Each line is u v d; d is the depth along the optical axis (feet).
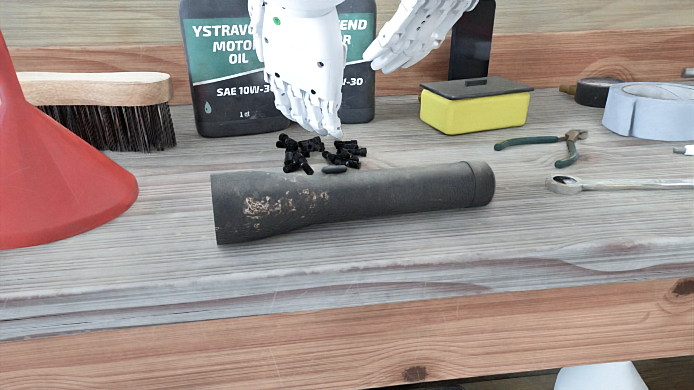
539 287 1.204
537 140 1.827
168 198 1.443
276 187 1.147
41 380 1.284
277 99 1.608
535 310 1.412
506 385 3.617
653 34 2.609
